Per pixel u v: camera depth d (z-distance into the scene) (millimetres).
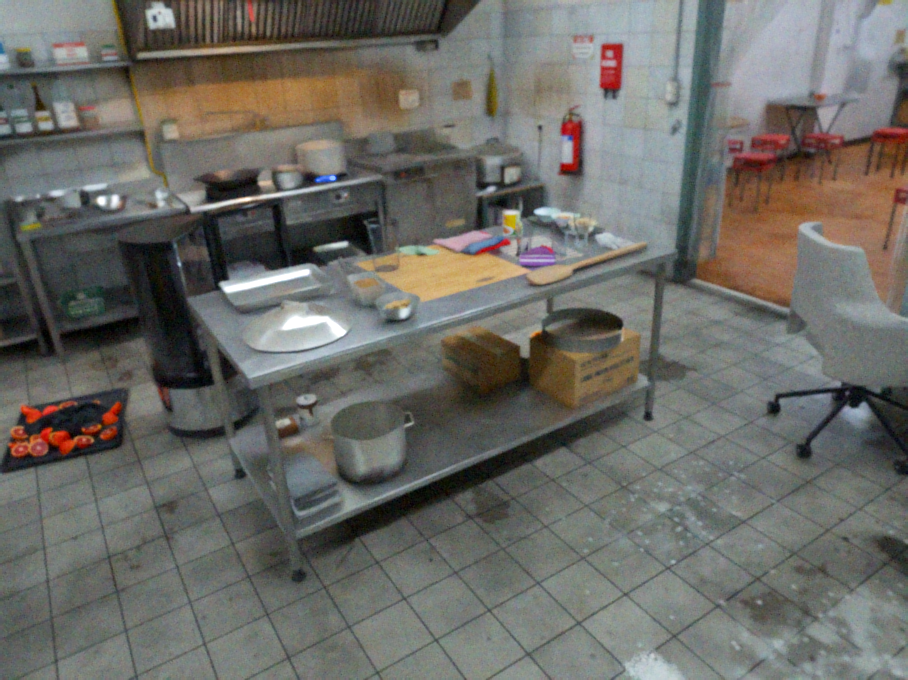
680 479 2694
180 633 2121
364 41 4787
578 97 5014
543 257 2633
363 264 2788
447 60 5349
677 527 2443
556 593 2191
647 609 2113
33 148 4074
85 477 2915
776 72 7563
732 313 4145
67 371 3880
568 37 4939
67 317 4110
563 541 2407
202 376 3022
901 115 9090
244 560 2402
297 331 2087
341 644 2051
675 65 4201
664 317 4143
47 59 3966
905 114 9047
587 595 2176
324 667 1980
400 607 2171
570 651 1987
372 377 3621
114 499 2764
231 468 2921
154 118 4371
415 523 2535
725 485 2646
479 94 5608
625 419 3116
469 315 2275
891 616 2042
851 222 5747
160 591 2287
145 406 3459
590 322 3063
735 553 2311
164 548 2481
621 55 4543
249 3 3757
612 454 2872
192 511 2667
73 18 3967
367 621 2126
